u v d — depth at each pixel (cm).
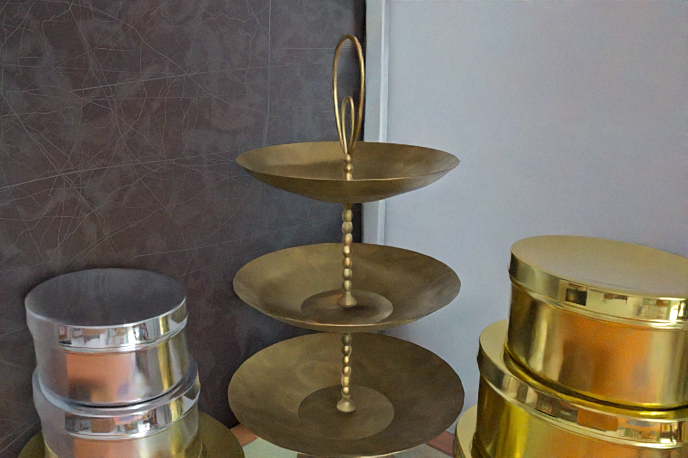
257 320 57.3
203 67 47.6
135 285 38.4
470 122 55.0
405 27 57.5
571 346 31.1
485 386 36.1
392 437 44.4
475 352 59.9
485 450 36.6
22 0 37.2
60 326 33.0
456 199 57.7
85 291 37.4
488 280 57.1
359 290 49.3
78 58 40.4
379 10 57.8
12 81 37.7
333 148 49.8
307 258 51.9
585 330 30.4
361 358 54.8
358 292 48.9
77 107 41.0
